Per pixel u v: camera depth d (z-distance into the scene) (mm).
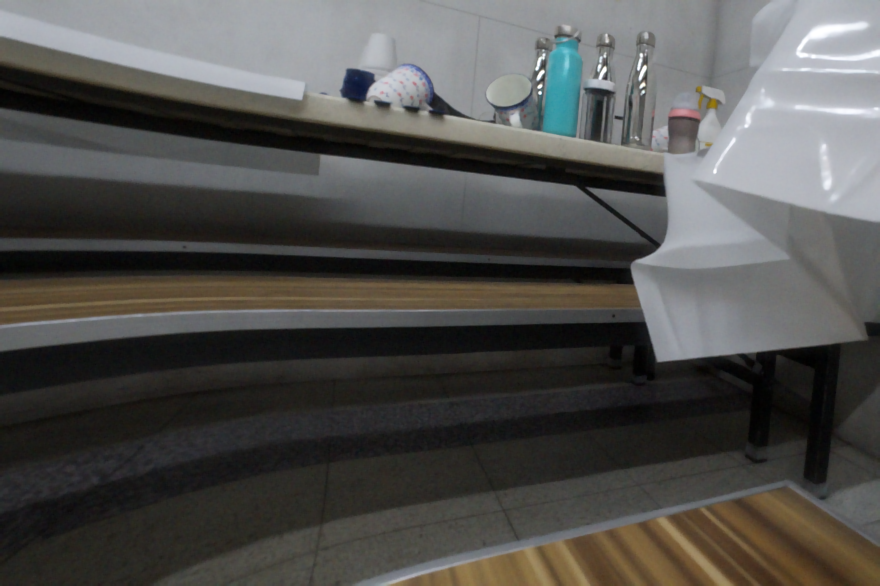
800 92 245
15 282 759
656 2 2118
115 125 1253
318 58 1571
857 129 225
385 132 878
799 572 245
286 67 1535
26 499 1114
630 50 2075
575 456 1293
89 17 1388
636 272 400
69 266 1183
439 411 1484
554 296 946
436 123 908
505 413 1516
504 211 1873
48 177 1374
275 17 1517
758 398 1358
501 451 1281
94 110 1243
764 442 1362
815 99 240
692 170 365
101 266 1196
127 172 1411
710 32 2255
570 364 2039
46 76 739
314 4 1558
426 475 1135
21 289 719
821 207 219
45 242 1159
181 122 1290
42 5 1370
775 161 236
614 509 1077
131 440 1259
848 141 225
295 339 673
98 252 1193
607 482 1183
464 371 1844
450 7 1742
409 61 1693
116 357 606
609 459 1294
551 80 1045
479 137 945
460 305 789
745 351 332
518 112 1056
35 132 1276
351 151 1458
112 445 1248
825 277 307
